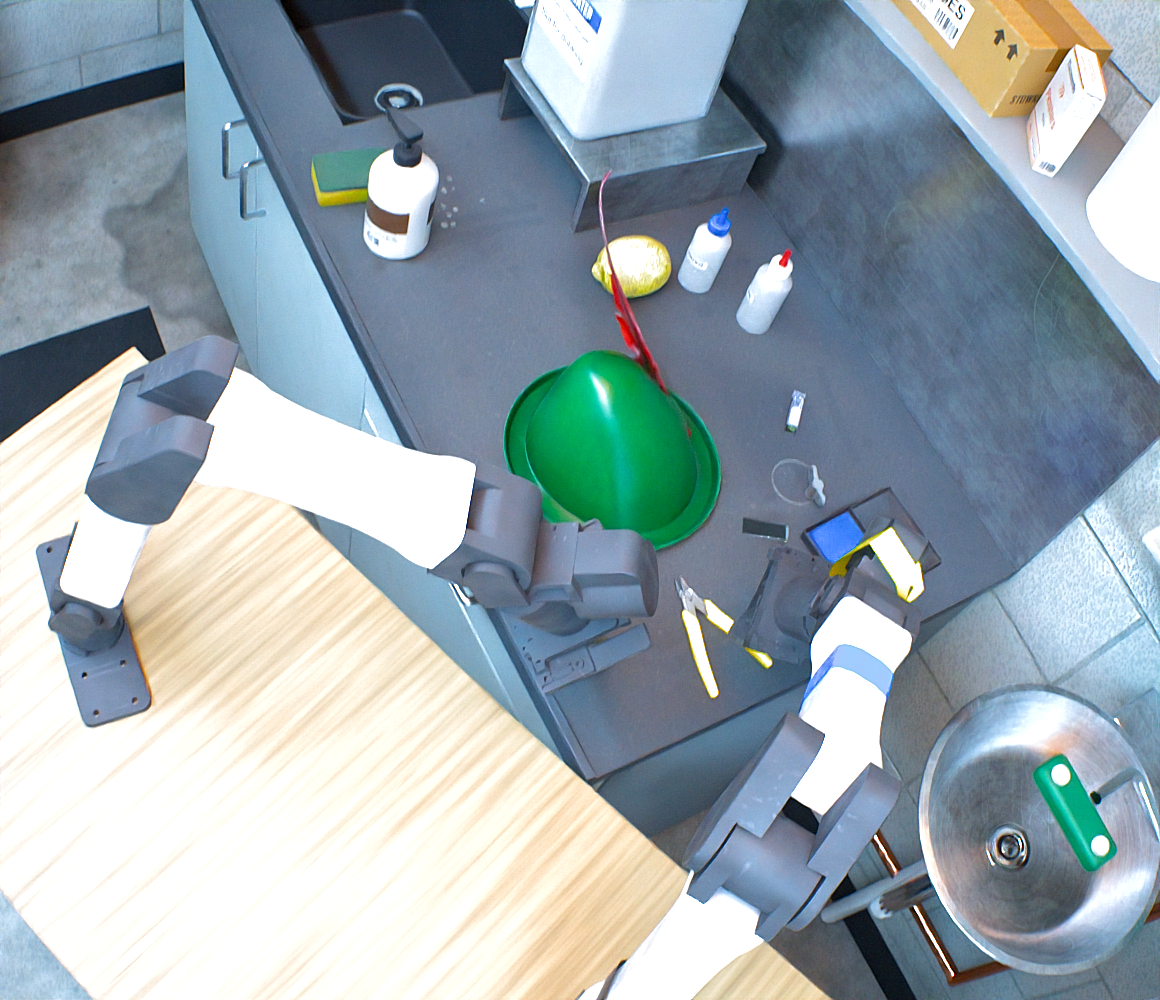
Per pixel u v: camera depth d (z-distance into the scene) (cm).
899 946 188.3
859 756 73.5
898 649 85.8
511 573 80.6
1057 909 112.9
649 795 152.4
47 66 238.3
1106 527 121.5
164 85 263.1
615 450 121.2
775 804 72.2
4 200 241.9
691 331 142.8
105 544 86.4
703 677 120.1
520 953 101.8
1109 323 110.4
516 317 138.3
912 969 186.5
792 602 104.2
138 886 97.2
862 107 132.0
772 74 144.4
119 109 261.5
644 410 121.3
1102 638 126.9
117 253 240.8
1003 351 125.9
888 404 143.9
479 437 129.3
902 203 132.2
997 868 114.9
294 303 172.2
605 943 103.7
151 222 246.5
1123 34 96.4
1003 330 124.8
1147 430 110.3
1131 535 118.4
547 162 152.1
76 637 102.3
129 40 245.4
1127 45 96.5
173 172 254.7
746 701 120.5
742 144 147.1
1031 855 116.5
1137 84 97.4
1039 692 116.2
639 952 82.5
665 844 203.9
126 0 234.6
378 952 99.2
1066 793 106.1
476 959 100.7
